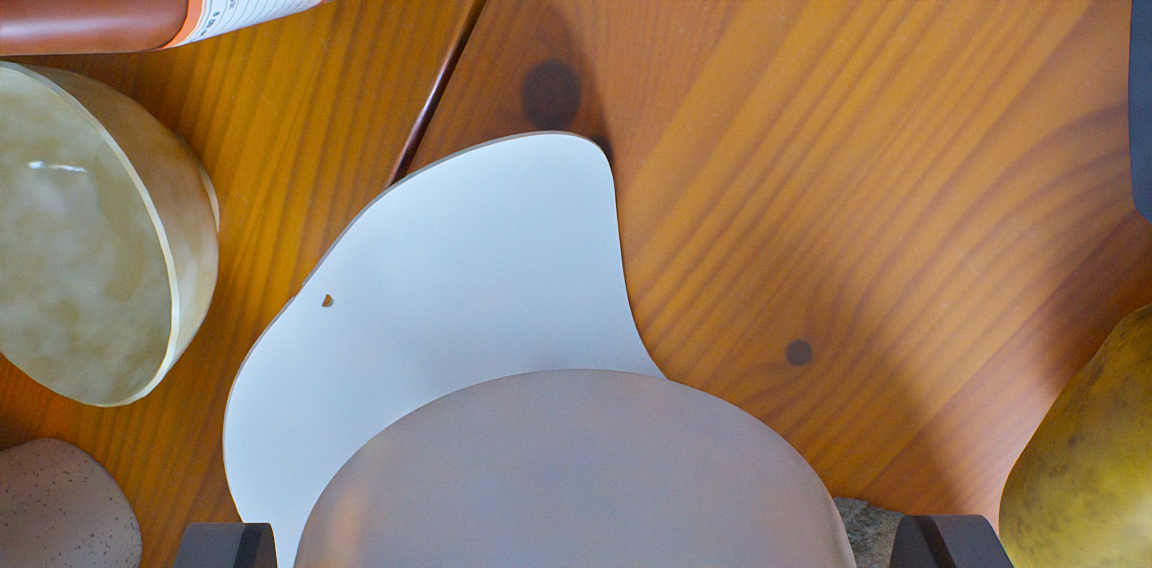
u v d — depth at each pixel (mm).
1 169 490
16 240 502
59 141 489
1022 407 353
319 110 437
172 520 585
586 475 110
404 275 373
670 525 107
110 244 509
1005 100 321
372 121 428
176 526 585
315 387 358
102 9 301
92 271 509
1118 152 313
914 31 326
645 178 384
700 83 362
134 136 420
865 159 346
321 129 440
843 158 349
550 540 104
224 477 551
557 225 389
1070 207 324
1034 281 337
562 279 397
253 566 104
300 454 359
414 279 376
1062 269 332
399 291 374
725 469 115
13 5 287
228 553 105
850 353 373
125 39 313
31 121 480
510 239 386
